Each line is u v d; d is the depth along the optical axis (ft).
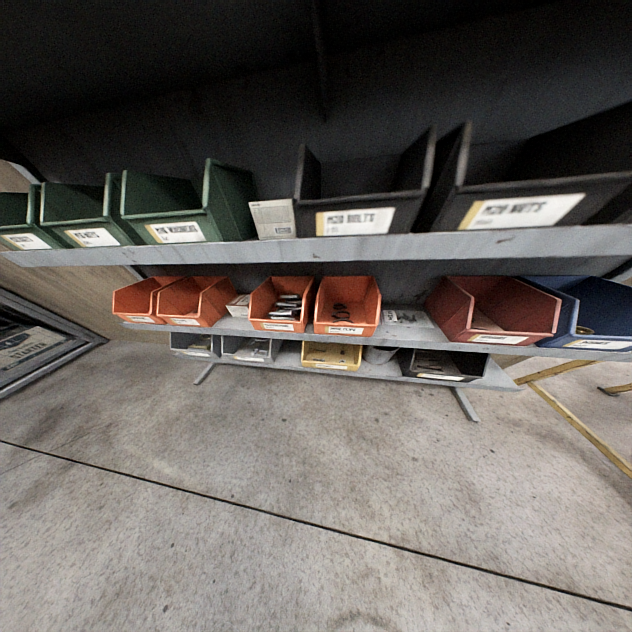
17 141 1.072
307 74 0.726
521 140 0.769
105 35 0.545
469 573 1.328
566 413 1.906
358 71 0.703
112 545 1.557
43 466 2.108
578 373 2.681
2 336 2.871
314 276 1.608
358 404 2.498
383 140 0.847
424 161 0.559
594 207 0.529
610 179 0.467
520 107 0.717
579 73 0.640
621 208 0.551
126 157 1.058
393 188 0.942
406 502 1.660
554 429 2.081
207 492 1.813
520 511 1.567
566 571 1.308
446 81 0.692
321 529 1.556
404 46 0.646
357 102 0.766
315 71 0.717
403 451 1.997
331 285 1.636
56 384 3.188
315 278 1.626
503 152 0.805
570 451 1.899
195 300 1.899
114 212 0.830
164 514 1.699
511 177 0.826
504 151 0.802
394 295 1.657
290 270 1.591
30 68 0.637
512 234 0.597
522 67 0.646
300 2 0.497
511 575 1.327
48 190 0.882
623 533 1.433
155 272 1.882
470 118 0.757
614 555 1.351
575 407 2.272
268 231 0.962
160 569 1.434
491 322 1.367
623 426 2.061
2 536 1.647
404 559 1.398
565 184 0.499
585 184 0.492
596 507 1.558
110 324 3.478
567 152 0.618
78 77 0.692
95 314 3.189
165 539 1.566
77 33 0.533
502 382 1.730
